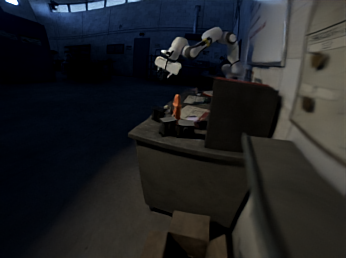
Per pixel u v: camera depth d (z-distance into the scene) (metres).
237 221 0.709
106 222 0.770
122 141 1.768
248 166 0.293
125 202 0.919
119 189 1.028
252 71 1.210
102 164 1.275
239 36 2.637
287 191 0.206
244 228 0.588
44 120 1.907
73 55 7.502
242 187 0.624
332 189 0.219
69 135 1.627
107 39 7.199
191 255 0.660
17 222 0.795
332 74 0.229
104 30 7.114
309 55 0.306
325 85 0.243
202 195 0.696
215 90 0.560
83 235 0.717
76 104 2.760
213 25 5.800
